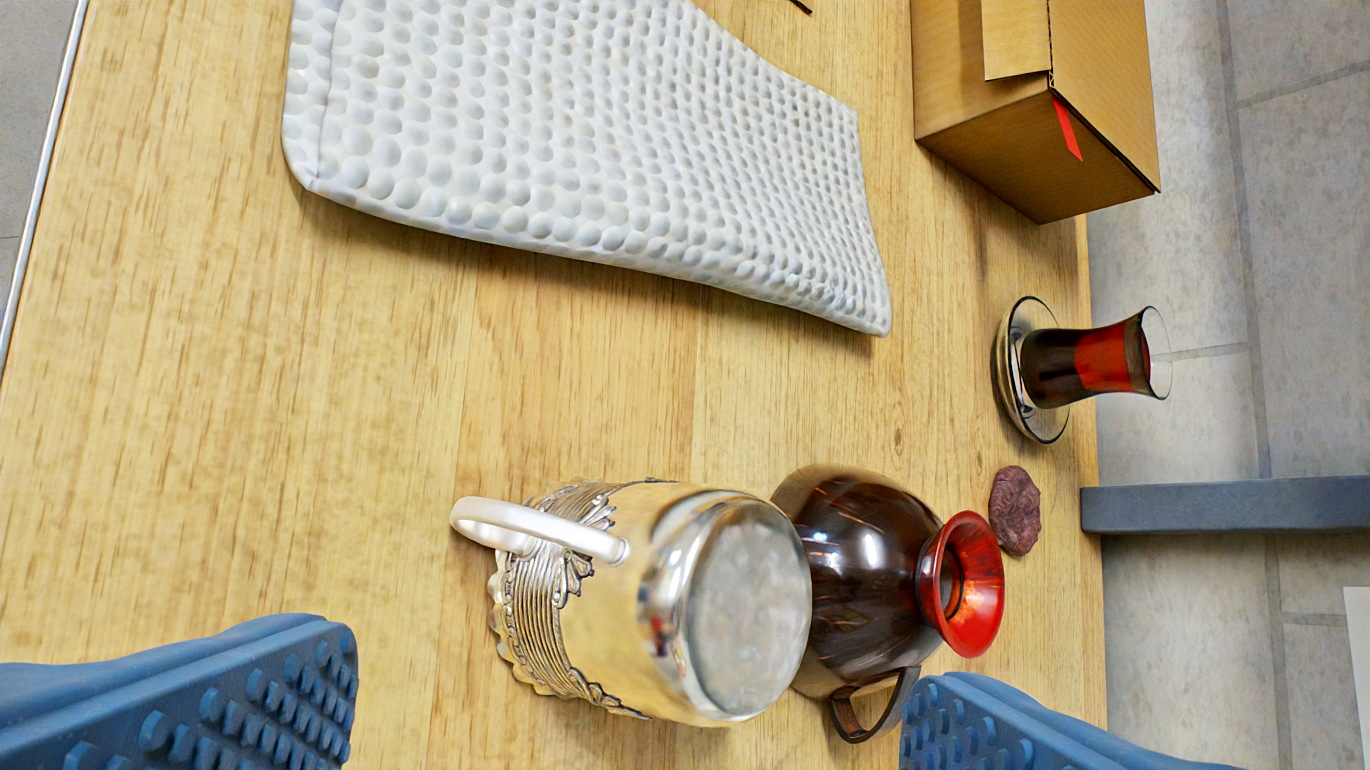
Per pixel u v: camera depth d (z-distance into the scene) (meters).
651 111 0.339
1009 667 0.532
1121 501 0.616
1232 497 0.562
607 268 0.332
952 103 0.499
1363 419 0.563
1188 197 0.672
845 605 0.348
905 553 0.353
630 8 0.345
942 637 0.339
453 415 0.278
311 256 0.251
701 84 0.376
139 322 0.217
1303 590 0.571
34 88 0.931
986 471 0.537
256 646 0.082
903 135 0.509
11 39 0.920
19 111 0.919
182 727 0.065
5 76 0.913
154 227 0.222
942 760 0.096
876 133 0.487
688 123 0.361
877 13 0.503
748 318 0.389
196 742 0.068
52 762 0.050
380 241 0.267
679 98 0.356
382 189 0.253
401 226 0.272
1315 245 0.601
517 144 0.288
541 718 0.289
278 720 0.084
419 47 0.270
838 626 0.350
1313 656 0.561
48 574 0.198
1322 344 0.588
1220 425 0.628
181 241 0.226
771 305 0.401
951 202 0.543
